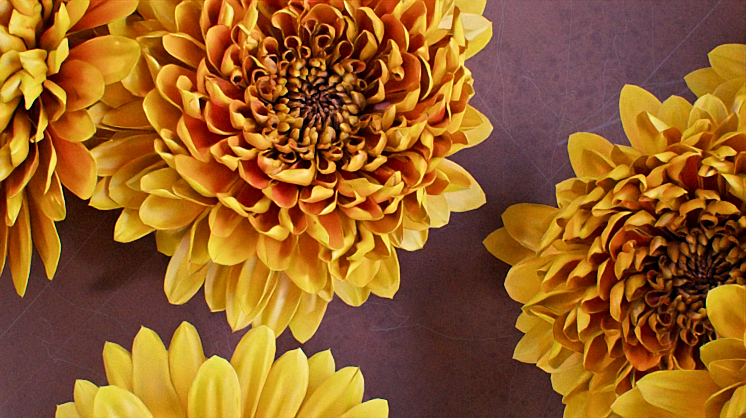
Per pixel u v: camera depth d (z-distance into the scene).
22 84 0.448
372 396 0.504
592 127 0.522
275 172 0.459
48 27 0.463
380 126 0.468
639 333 0.471
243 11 0.468
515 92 0.524
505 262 0.513
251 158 0.462
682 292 0.477
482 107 0.523
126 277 0.511
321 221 0.465
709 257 0.474
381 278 0.476
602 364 0.480
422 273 0.512
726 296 0.441
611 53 0.527
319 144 0.464
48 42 0.459
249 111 0.469
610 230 0.467
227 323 0.508
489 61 0.526
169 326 0.508
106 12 0.462
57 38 0.454
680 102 0.485
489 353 0.507
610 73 0.526
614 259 0.471
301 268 0.467
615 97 0.524
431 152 0.463
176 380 0.470
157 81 0.458
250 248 0.464
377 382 0.505
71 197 0.515
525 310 0.489
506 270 0.513
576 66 0.526
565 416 0.494
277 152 0.470
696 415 0.448
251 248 0.464
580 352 0.480
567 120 0.522
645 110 0.490
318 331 0.508
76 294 0.509
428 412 0.504
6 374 0.504
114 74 0.451
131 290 0.510
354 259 0.463
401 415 0.503
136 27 0.475
